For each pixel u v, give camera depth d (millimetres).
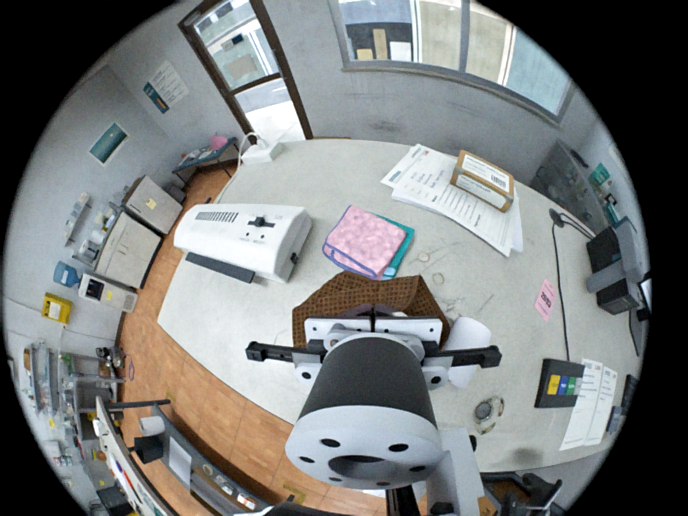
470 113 716
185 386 1300
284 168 438
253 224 281
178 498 895
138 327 1714
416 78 665
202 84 894
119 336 1803
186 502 873
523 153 695
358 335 89
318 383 69
